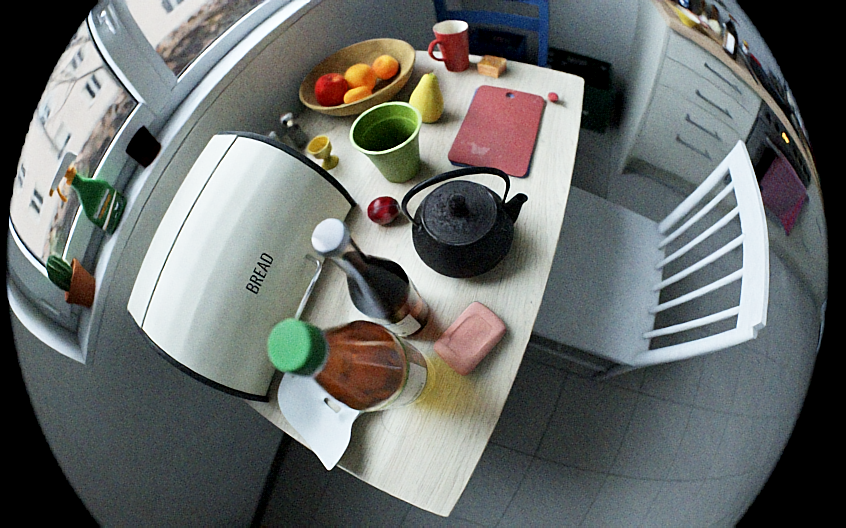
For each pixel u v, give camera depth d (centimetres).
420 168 56.9
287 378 43.4
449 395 41.7
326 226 24.2
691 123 74.4
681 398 85.5
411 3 95.4
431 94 54.6
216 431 72.9
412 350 31.0
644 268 67.9
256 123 62.7
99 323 35.3
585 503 80.9
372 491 99.9
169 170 45.9
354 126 49.2
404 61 64.8
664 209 116.3
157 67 39.0
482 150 54.8
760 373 68.9
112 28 16.3
